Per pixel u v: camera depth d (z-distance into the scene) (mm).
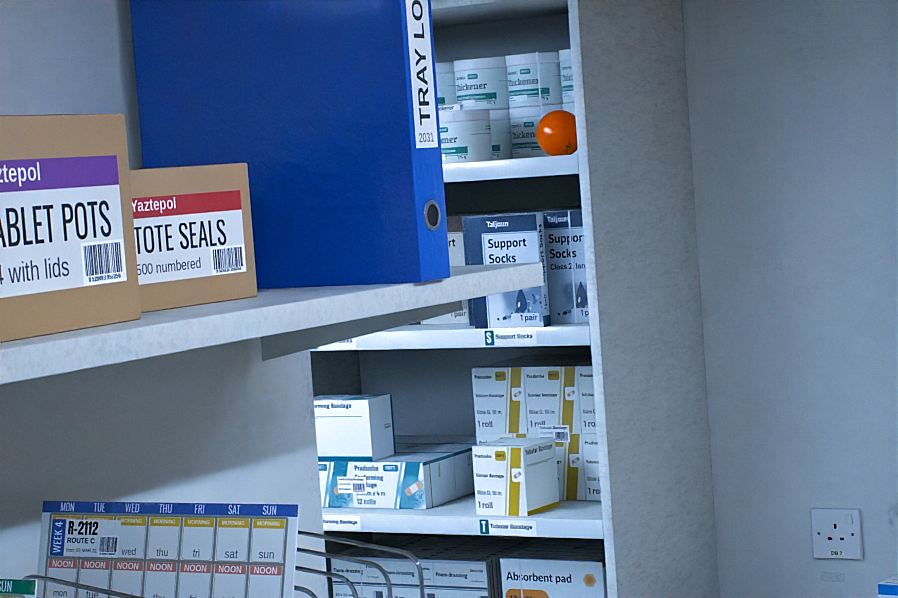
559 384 3675
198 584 1655
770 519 3747
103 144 1495
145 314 1588
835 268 3643
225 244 1688
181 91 1866
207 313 1545
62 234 1448
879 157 3586
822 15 3613
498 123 3709
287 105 1810
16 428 1769
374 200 1774
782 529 3737
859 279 3623
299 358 2136
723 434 3777
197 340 1501
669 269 3659
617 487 3454
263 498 2075
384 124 1762
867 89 3585
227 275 1689
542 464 3591
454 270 1924
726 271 3745
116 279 1504
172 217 1637
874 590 3661
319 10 1785
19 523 1769
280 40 1808
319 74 1791
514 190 3932
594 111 3421
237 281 1699
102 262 1489
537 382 3696
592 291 3413
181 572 1664
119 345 1426
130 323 1493
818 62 3624
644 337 3561
